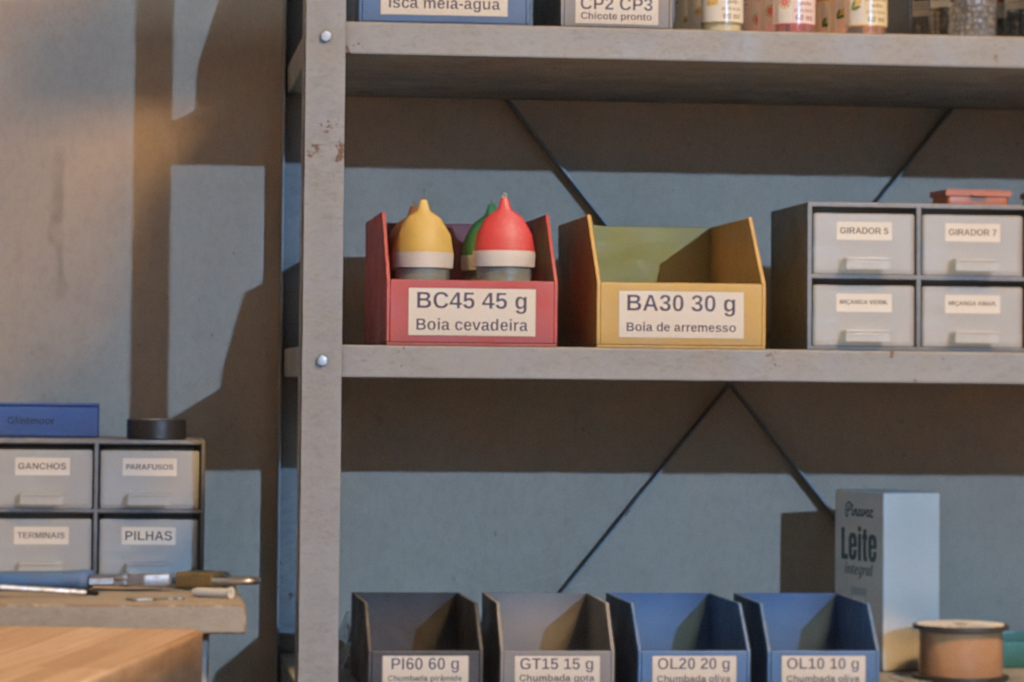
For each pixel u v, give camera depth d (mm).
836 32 2740
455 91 2903
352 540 2961
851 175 3035
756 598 2776
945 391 3035
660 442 3000
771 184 3025
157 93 2961
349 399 2968
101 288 2946
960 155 3048
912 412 3030
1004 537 3035
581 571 2985
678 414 3004
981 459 3036
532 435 2986
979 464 3036
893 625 2811
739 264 2725
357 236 2976
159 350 2949
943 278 2654
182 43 2966
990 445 3038
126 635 2070
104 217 2949
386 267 2599
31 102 2947
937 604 2830
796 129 3031
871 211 2714
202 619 2503
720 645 2717
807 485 3011
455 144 2991
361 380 2970
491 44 2590
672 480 3000
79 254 2945
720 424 3008
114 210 2951
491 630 2661
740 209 3020
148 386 2946
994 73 2687
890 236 2651
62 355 2938
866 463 3023
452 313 2593
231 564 2947
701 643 2768
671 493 2999
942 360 2621
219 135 2966
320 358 2553
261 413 2957
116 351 2944
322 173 2564
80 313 2942
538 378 2581
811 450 3017
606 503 2991
